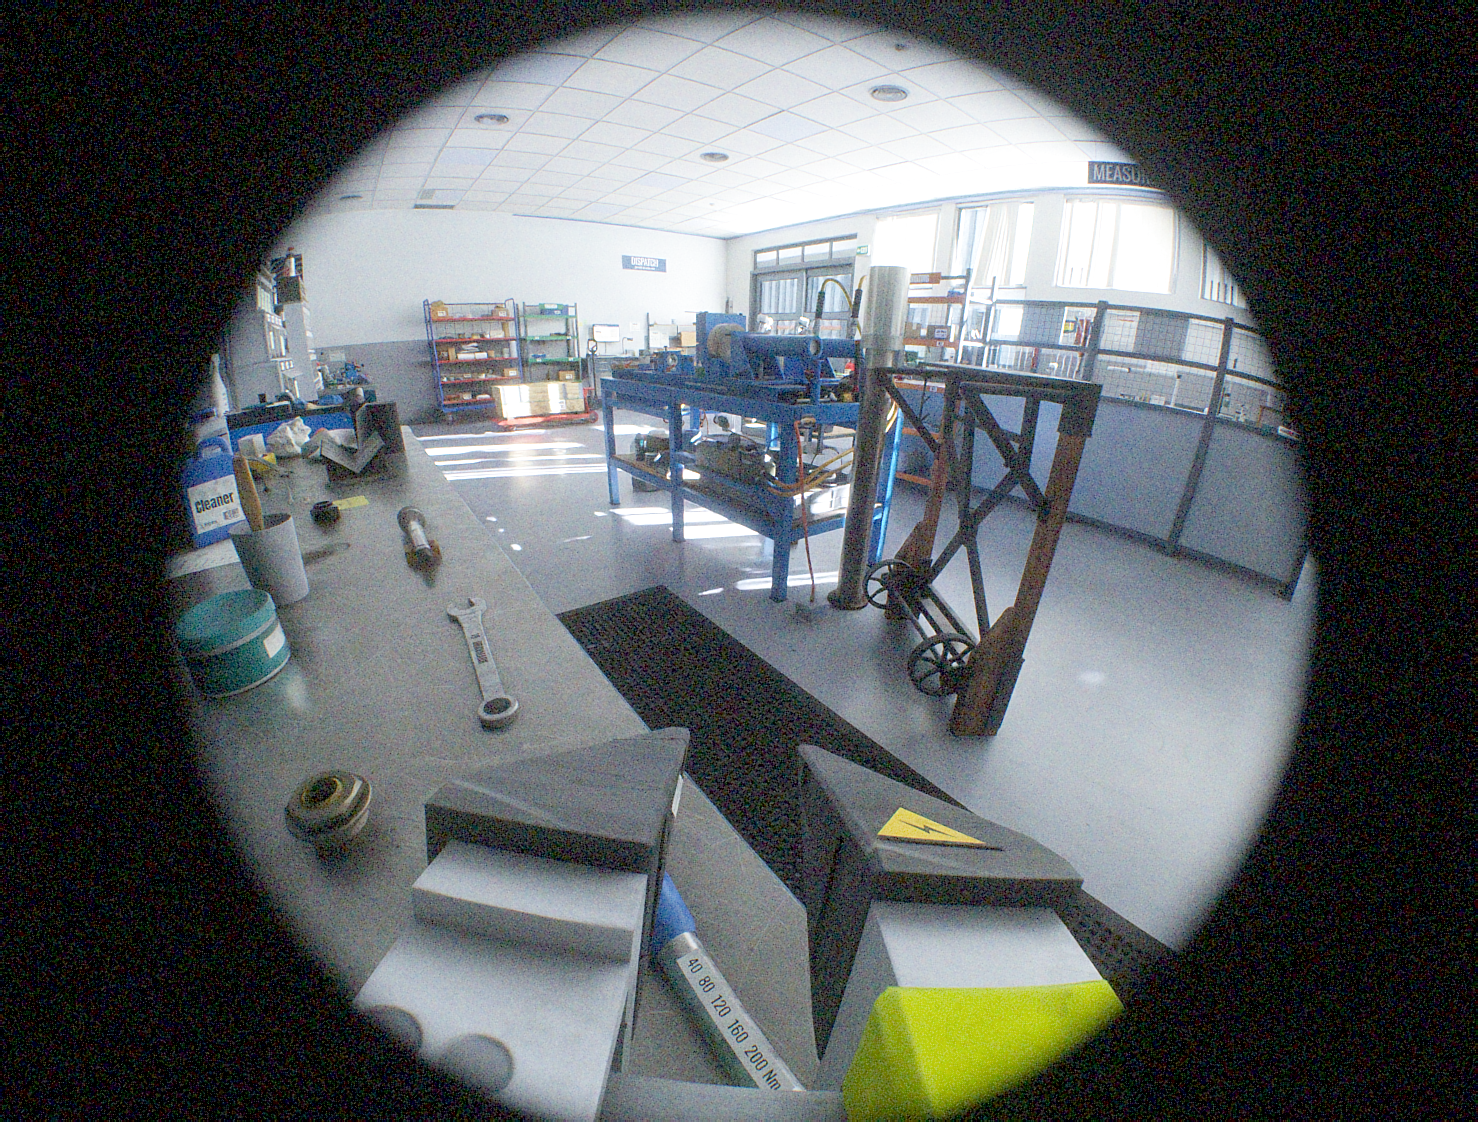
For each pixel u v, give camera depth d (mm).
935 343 3813
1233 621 2391
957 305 6457
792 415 2080
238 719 351
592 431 6870
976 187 5414
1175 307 4409
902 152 4603
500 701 391
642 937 55
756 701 1779
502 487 4231
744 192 6375
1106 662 2046
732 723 1666
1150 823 1289
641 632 2183
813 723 1677
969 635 1774
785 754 1546
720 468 2409
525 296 7785
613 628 2195
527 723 377
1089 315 4821
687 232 8959
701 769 1490
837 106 3682
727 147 4756
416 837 279
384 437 1244
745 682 1868
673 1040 195
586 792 62
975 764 1528
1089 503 3615
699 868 275
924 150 4480
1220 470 2858
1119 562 3092
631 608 2362
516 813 53
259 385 1725
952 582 2738
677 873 272
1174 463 3082
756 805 1370
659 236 8686
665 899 233
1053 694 1848
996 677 1539
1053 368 3887
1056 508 1295
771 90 3458
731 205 7053
